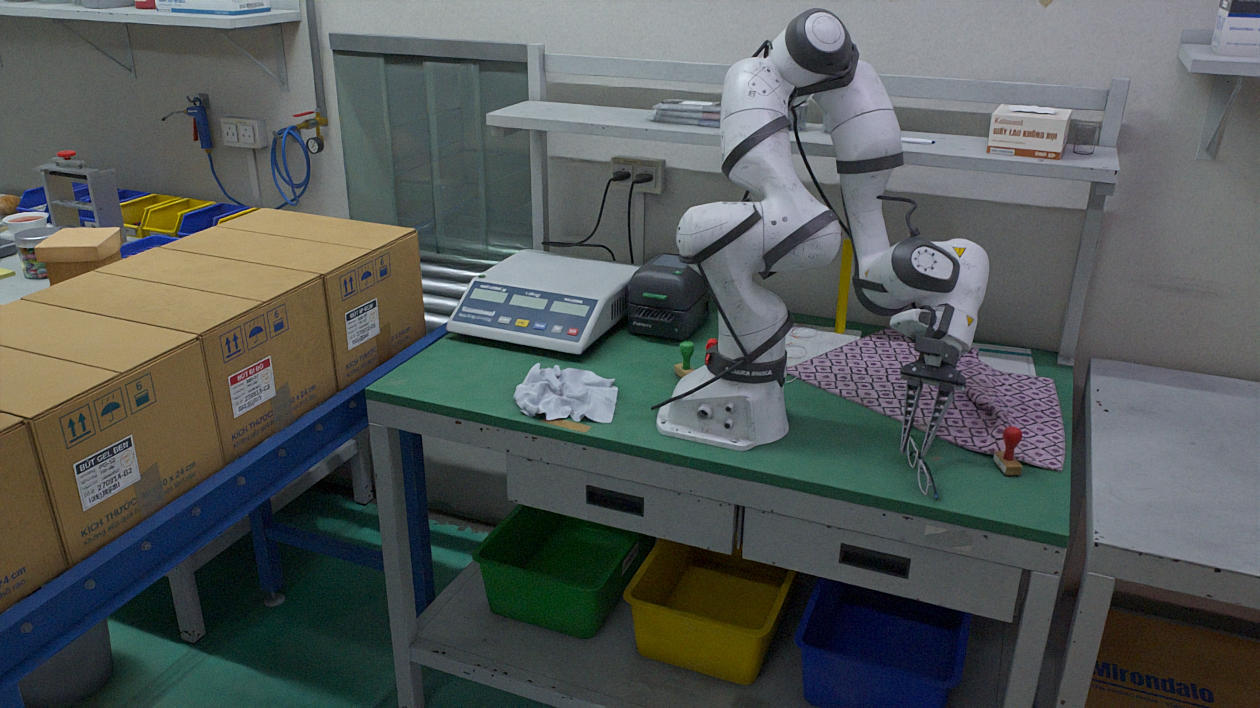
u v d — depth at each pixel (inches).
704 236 60.13
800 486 61.04
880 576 61.44
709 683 77.12
